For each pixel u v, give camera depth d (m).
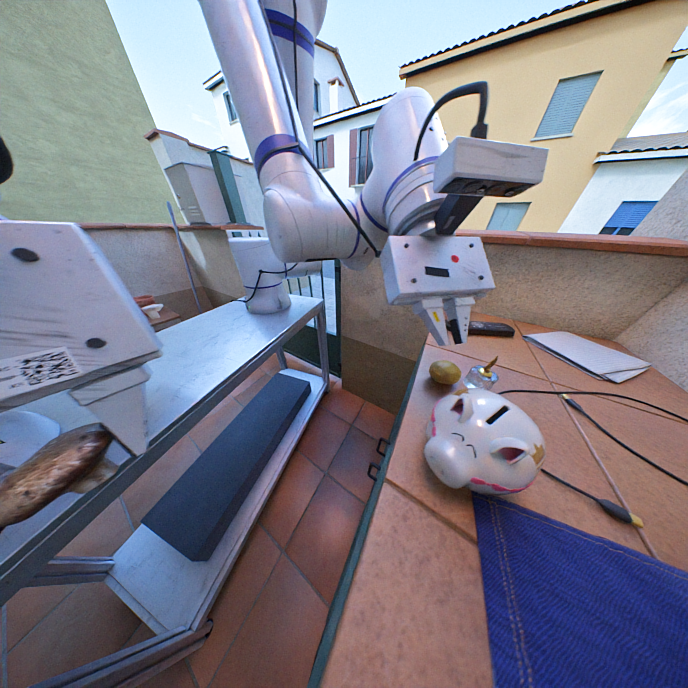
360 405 1.204
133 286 1.351
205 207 1.064
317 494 0.794
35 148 2.622
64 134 2.783
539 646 0.107
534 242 0.424
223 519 0.572
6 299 0.068
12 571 0.177
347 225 0.264
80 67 2.707
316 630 0.520
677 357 0.327
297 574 0.606
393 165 0.204
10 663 0.450
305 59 0.360
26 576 0.186
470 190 0.138
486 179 0.127
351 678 0.099
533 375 0.325
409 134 0.193
